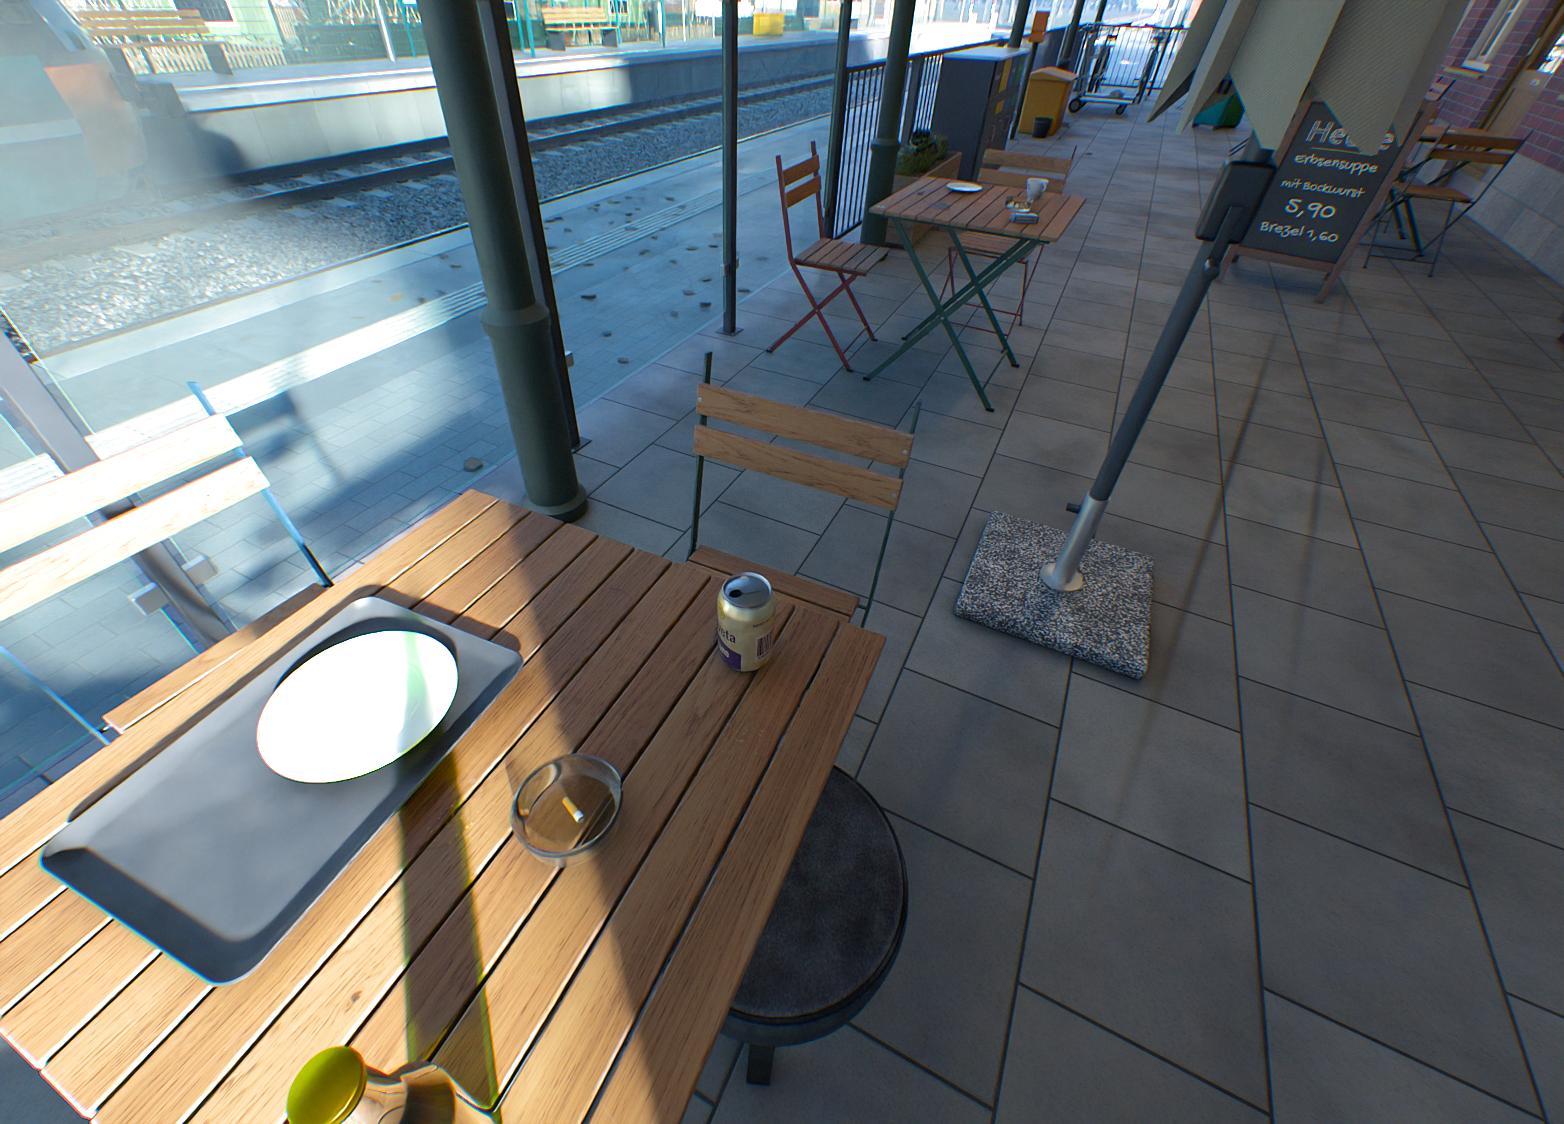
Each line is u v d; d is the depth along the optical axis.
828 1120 1.022
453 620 0.830
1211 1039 1.115
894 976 1.174
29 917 0.558
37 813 0.624
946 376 3.038
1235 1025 1.131
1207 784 1.480
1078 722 1.599
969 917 1.253
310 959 0.537
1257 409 2.869
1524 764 1.541
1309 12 0.972
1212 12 1.128
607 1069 0.488
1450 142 4.011
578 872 0.595
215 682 0.744
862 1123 1.020
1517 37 5.960
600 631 0.818
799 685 0.762
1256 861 1.350
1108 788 1.466
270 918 0.557
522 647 0.795
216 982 0.508
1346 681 1.718
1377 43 0.971
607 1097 0.475
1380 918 1.271
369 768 0.644
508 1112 0.467
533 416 1.881
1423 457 2.596
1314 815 1.430
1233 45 1.060
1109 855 1.351
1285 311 3.808
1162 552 2.103
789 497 2.279
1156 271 4.316
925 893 1.284
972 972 1.182
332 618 0.800
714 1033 0.506
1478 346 3.482
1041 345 3.340
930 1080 1.063
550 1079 0.482
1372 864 1.351
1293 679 1.719
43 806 0.629
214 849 0.600
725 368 3.042
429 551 0.926
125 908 0.555
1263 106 1.046
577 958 0.543
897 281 4.031
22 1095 1.019
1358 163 3.665
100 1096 0.469
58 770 1.433
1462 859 1.364
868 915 0.891
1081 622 1.781
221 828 0.614
